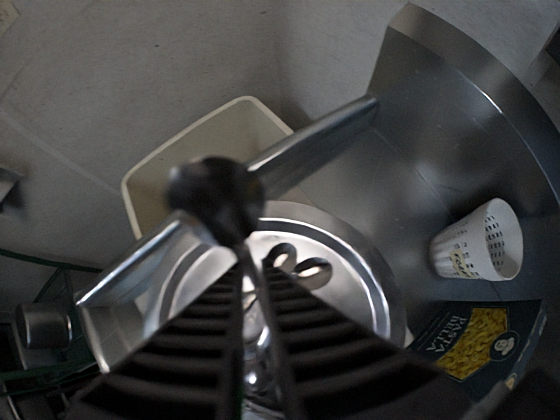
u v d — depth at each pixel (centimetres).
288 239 20.3
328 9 27.0
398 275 27.6
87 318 22.5
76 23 14.4
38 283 50.3
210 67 46.0
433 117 22.9
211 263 20.2
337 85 43.0
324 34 33.5
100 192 53.0
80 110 30.3
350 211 31.6
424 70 19.0
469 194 23.7
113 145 45.1
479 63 12.0
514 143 12.4
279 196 33.4
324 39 34.7
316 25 32.9
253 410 13.7
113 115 38.5
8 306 35.6
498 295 22.8
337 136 32.3
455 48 13.5
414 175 32.7
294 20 36.2
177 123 55.3
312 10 29.9
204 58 42.5
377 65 25.4
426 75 19.3
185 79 44.7
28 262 40.6
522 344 6.4
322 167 34.5
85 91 27.9
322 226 19.0
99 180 49.4
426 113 23.7
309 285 17.7
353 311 17.5
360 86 37.2
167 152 54.7
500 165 15.9
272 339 5.5
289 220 19.4
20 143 20.9
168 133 56.1
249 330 17.7
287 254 19.6
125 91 35.9
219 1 29.9
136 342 26.8
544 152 8.7
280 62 55.0
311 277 18.1
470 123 17.6
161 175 60.0
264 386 14.7
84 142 37.1
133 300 29.4
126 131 45.0
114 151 46.8
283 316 6.4
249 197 5.7
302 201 32.6
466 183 23.4
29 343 24.8
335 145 35.0
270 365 14.4
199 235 6.6
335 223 19.1
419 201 31.0
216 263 20.1
